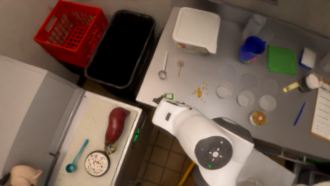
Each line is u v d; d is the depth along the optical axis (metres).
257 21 0.835
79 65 1.226
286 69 0.854
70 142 0.757
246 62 0.835
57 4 1.098
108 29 1.098
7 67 0.674
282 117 0.790
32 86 0.649
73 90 0.747
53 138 0.692
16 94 0.638
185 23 0.819
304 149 0.744
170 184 1.508
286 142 0.755
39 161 0.648
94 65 1.067
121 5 1.141
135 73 1.014
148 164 1.558
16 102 0.628
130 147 0.799
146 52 1.149
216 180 0.375
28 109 0.622
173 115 0.435
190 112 0.417
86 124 0.769
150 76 0.847
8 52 0.905
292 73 0.848
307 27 0.824
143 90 0.825
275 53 0.880
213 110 0.798
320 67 0.872
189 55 0.883
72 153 0.730
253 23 0.819
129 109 0.791
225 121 0.384
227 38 0.916
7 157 0.565
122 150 0.738
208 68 0.862
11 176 0.516
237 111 0.798
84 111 0.801
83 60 1.085
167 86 0.832
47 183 0.649
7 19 0.831
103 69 1.185
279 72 0.854
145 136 1.169
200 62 0.872
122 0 1.092
